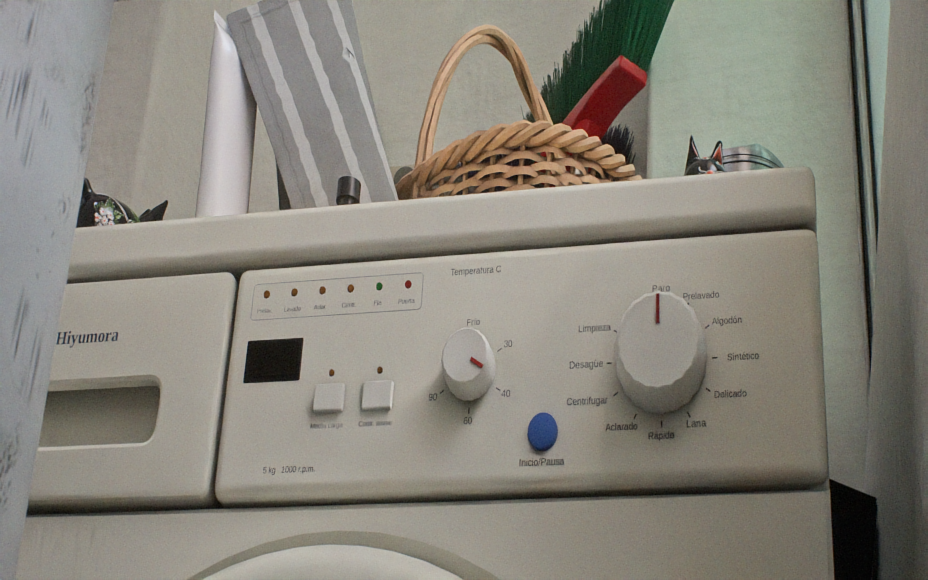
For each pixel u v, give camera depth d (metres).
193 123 2.072
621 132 1.917
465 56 2.084
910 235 0.804
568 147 1.024
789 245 0.844
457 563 0.829
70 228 0.570
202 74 2.111
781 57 1.681
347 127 1.054
